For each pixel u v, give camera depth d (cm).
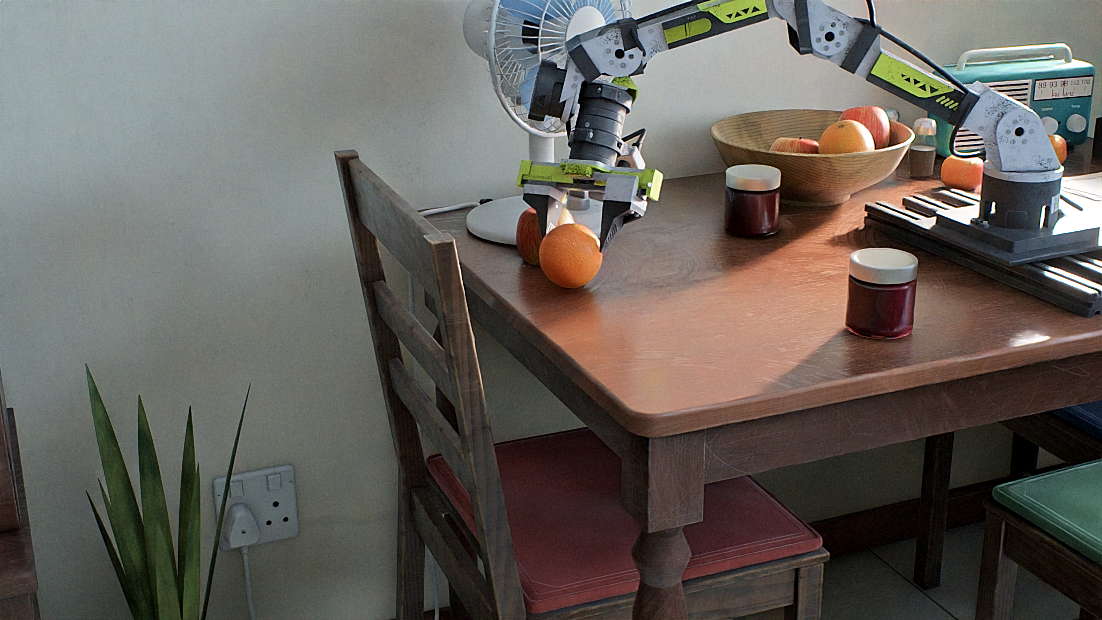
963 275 171.6
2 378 189.2
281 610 217.0
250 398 203.9
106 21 179.8
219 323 198.5
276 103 191.6
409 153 201.3
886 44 226.6
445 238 140.1
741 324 157.0
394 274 206.3
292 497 210.5
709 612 168.1
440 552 180.5
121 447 198.7
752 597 169.9
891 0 224.3
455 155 204.1
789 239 186.2
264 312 200.5
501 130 205.6
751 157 194.3
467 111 202.6
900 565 253.0
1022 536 178.9
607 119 167.7
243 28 186.7
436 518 183.0
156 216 190.2
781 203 202.3
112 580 204.6
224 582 211.7
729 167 201.7
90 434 196.4
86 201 186.0
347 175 174.0
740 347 150.5
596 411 155.1
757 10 163.6
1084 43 242.1
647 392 139.7
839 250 181.5
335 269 202.6
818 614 173.7
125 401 196.8
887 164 194.6
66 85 180.4
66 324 190.2
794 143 195.5
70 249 187.2
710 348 150.4
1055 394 160.2
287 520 211.6
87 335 191.8
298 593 217.2
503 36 182.3
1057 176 170.4
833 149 192.3
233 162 191.9
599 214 186.7
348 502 215.5
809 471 249.0
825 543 254.1
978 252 169.6
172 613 180.4
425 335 161.4
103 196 186.7
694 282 170.5
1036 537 175.4
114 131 184.6
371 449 214.1
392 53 195.6
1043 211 178.8
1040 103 223.9
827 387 141.3
